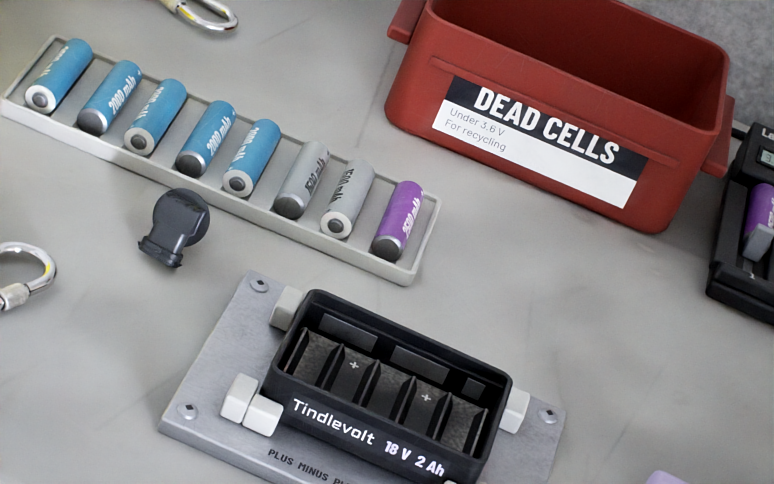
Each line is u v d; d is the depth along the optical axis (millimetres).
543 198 1193
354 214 1073
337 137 1166
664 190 1177
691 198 1257
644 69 1275
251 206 1057
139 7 1207
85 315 953
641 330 1114
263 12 1256
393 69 1256
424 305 1059
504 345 1056
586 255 1158
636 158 1169
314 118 1174
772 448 1066
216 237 1043
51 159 1047
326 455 918
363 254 1058
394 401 960
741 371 1116
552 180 1190
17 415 881
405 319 1043
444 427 956
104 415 901
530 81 1157
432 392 976
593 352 1080
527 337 1069
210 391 925
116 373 927
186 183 1058
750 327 1157
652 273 1168
